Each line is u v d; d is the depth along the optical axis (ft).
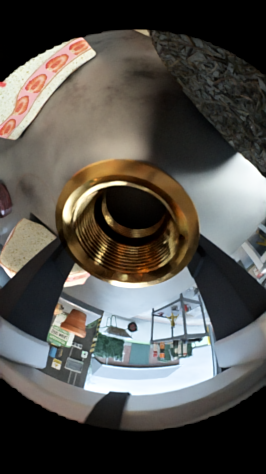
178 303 4.396
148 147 0.201
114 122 0.175
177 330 11.846
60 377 1.768
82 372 2.751
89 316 1.290
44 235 0.317
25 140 0.178
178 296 5.842
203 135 0.168
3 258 0.174
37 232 0.302
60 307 1.176
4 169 0.223
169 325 9.986
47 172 0.241
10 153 0.192
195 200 0.249
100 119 0.171
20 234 0.250
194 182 0.227
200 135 0.169
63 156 0.218
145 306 0.580
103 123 0.176
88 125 0.178
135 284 0.165
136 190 0.254
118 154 0.214
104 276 0.165
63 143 0.199
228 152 0.174
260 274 2.887
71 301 1.113
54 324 1.263
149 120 0.168
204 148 0.183
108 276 0.167
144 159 0.216
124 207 0.280
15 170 0.231
